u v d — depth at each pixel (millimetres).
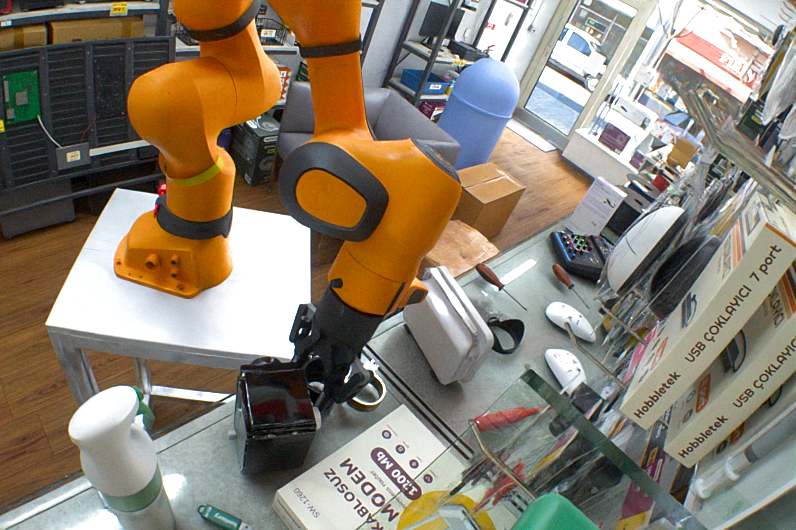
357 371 506
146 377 1230
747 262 188
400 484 476
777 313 196
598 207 1217
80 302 611
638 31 4354
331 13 385
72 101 1491
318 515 417
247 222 906
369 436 511
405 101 2462
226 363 685
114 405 232
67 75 1424
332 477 455
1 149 1319
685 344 221
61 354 606
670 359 229
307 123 2284
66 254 1696
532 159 4719
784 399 189
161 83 462
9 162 1370
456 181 429
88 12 1405
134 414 242
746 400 203
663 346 256
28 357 1294
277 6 373
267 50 2243
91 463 230
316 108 500
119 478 243
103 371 1404
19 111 1319
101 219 755
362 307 466
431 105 3850
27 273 1534
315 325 541
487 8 3992
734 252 212
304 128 2305
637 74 4329
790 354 181
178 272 694
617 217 1443
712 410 217
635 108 4505
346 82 479
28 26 1346
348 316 478
